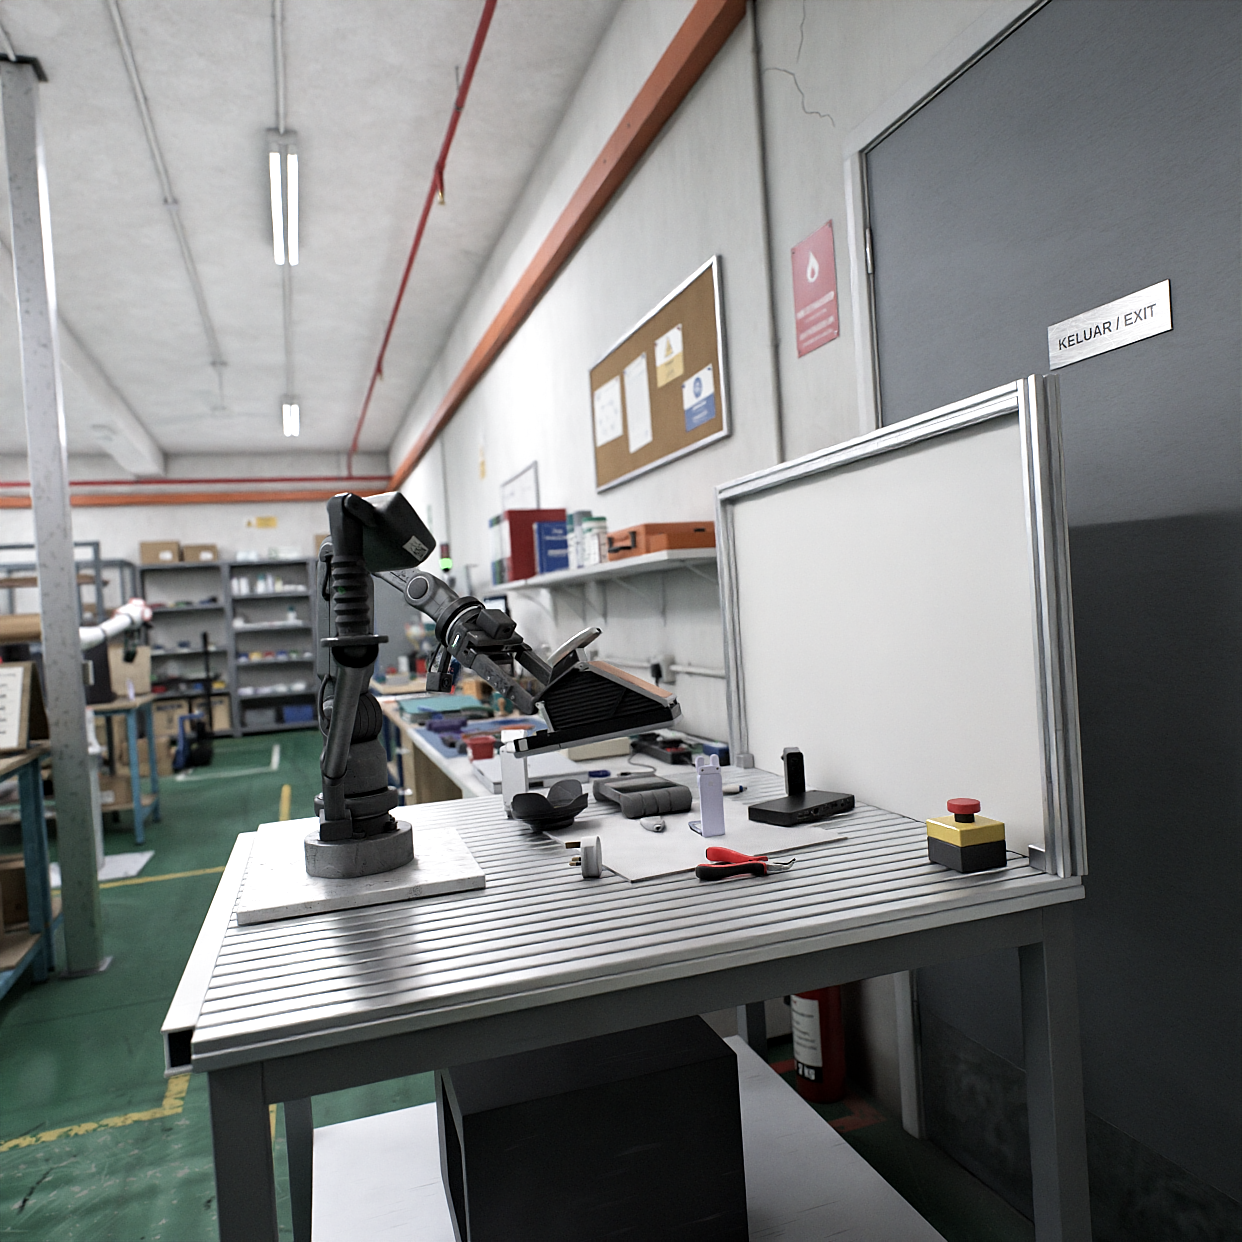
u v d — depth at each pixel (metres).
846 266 2.013
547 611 4.434
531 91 3.633
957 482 1.274
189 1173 2.011
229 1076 0.828
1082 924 1.517
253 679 10.648
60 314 5.753
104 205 4.349
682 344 2.824
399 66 3.411
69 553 3.282
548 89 3.626
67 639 3.258
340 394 8.218
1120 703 1.418
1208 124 1.224
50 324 3.251
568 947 0.984
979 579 1.245
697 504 2.830
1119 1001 1.457
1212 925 1.297
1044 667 1.111
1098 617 1.446
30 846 3.189
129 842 5.315
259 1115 0.835
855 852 1.274
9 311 4.866
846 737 1.592
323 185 4.295
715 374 2.624
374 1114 2.203
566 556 3.921
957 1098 1.848
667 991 0.954
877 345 1.933
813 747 1.703
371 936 1.055
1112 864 1.452
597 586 3.818
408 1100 2.257
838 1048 2.127
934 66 1.689
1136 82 1.320
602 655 3.817
